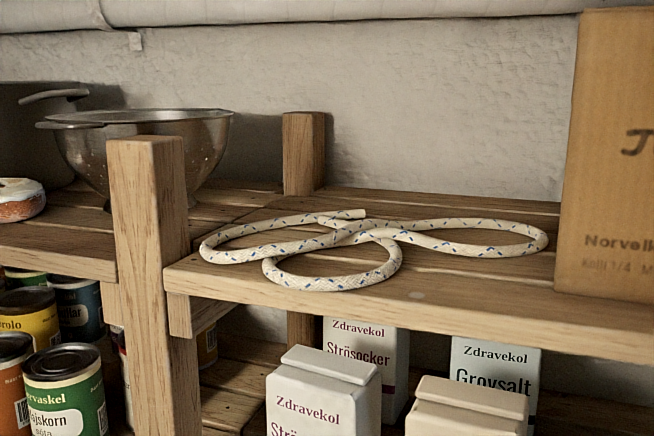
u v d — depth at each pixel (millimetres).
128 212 445
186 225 476
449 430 435
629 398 717
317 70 765
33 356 599
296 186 748
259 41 787
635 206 361
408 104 732
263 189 750
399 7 636
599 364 721
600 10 344
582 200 373
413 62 719
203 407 695
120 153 435
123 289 466
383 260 464
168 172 446
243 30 792
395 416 657
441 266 449
